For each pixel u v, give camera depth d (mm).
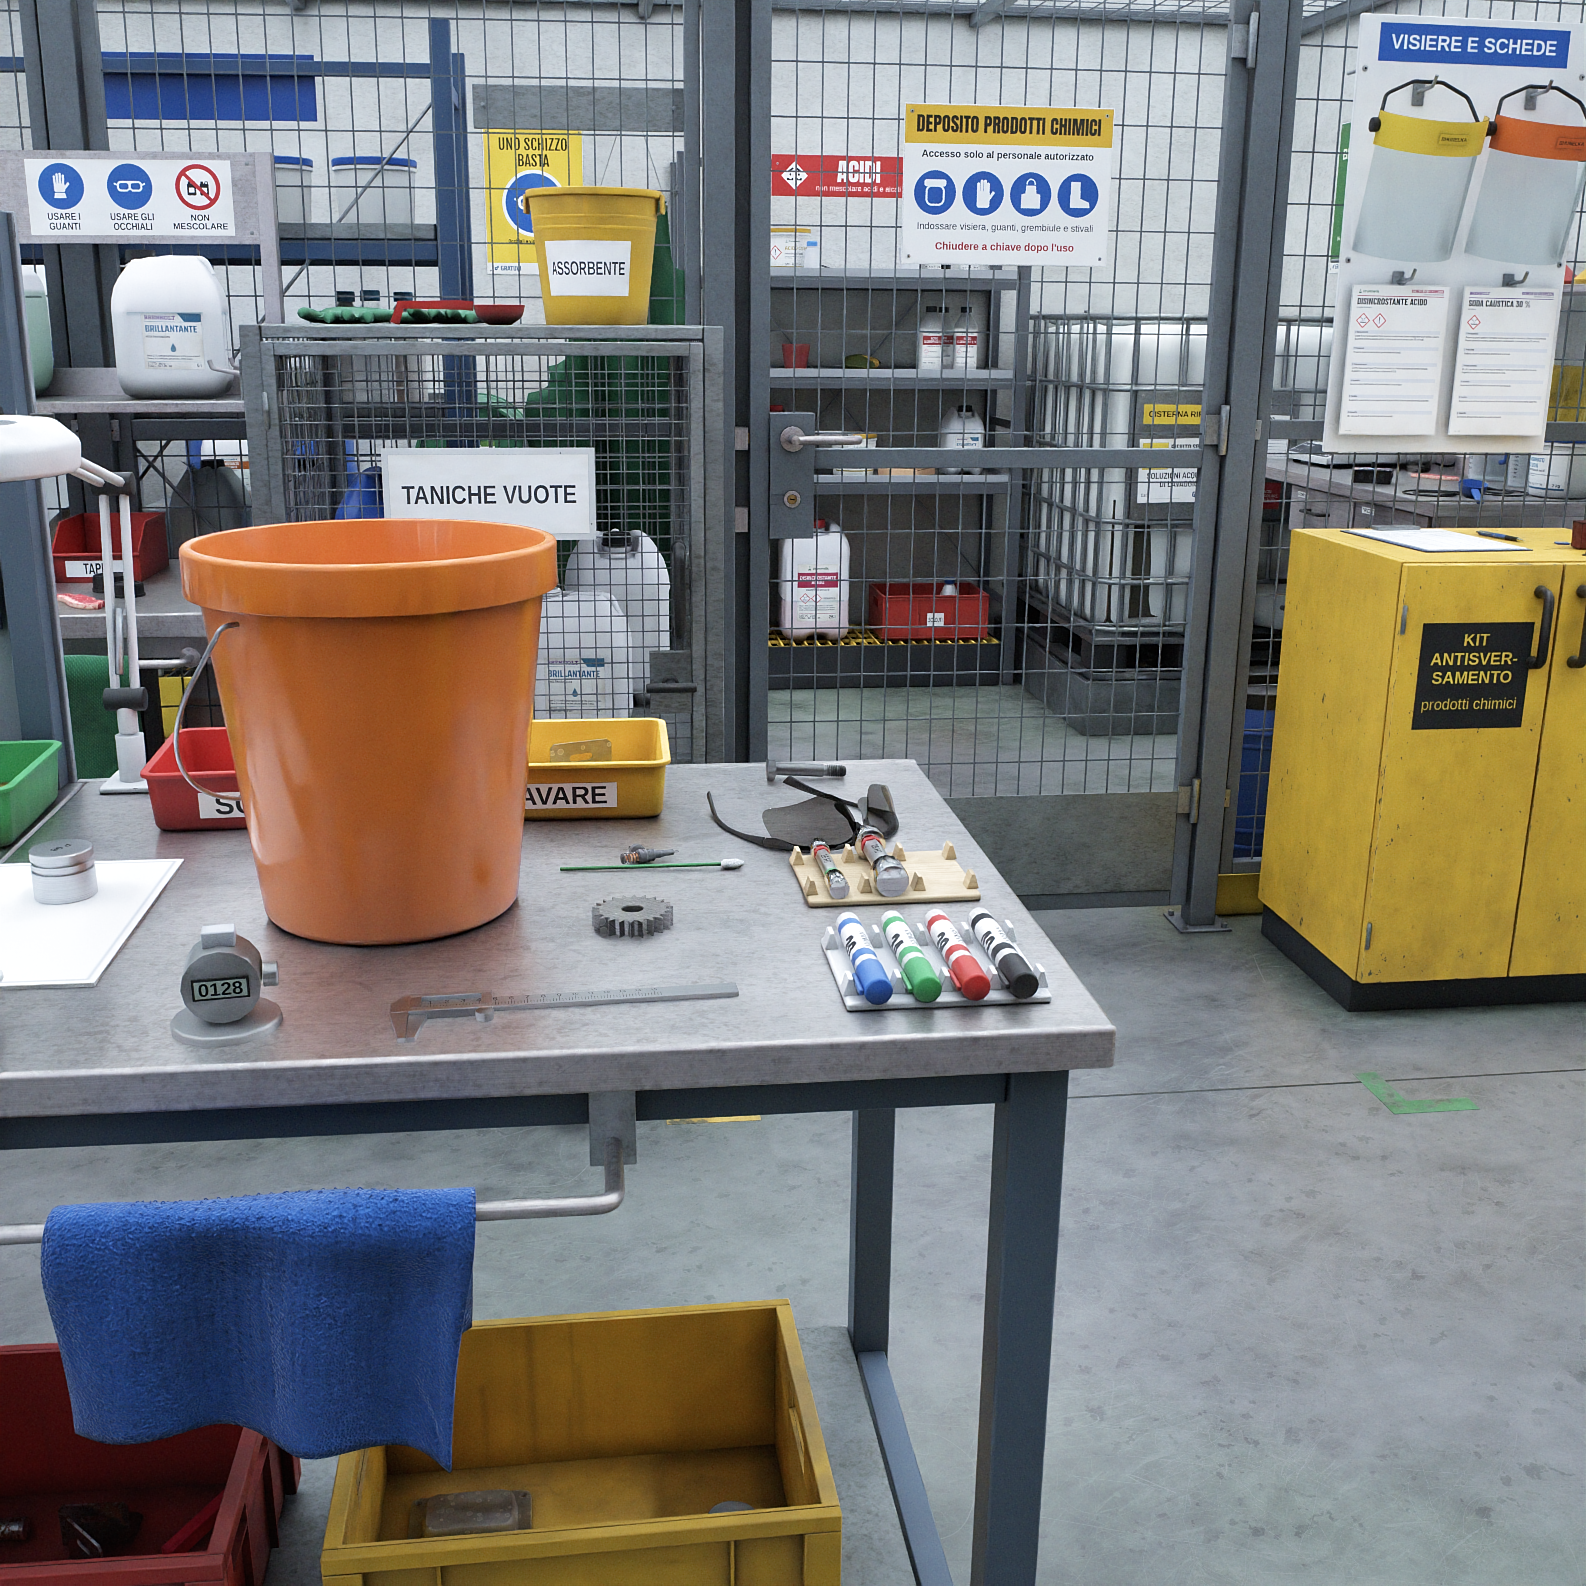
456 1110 1033
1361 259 3250
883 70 5890
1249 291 3288
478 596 1078
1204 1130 2743
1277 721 3494
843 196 5544
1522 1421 2009
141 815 1450
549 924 1197
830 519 6094
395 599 1048
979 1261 2355
